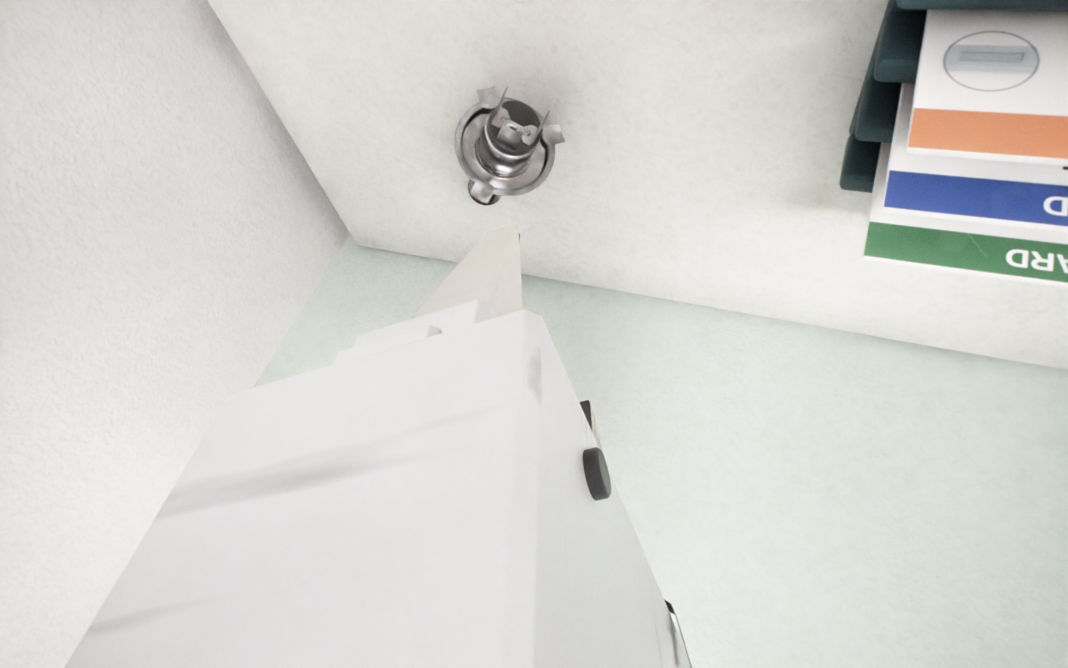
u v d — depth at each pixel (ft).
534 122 0.800
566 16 0.731
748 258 0.963
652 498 0.962
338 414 0.219
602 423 1.045
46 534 0.913
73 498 0.939
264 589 0.168
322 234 1.330
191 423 1.113
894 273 0.883
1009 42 0.517
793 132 0.753
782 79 0.702
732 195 0.869
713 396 1.031
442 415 0.196
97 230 0.888
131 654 0.168
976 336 0.929
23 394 0.843
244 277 1.156
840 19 0.627
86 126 0.845
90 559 0.986
